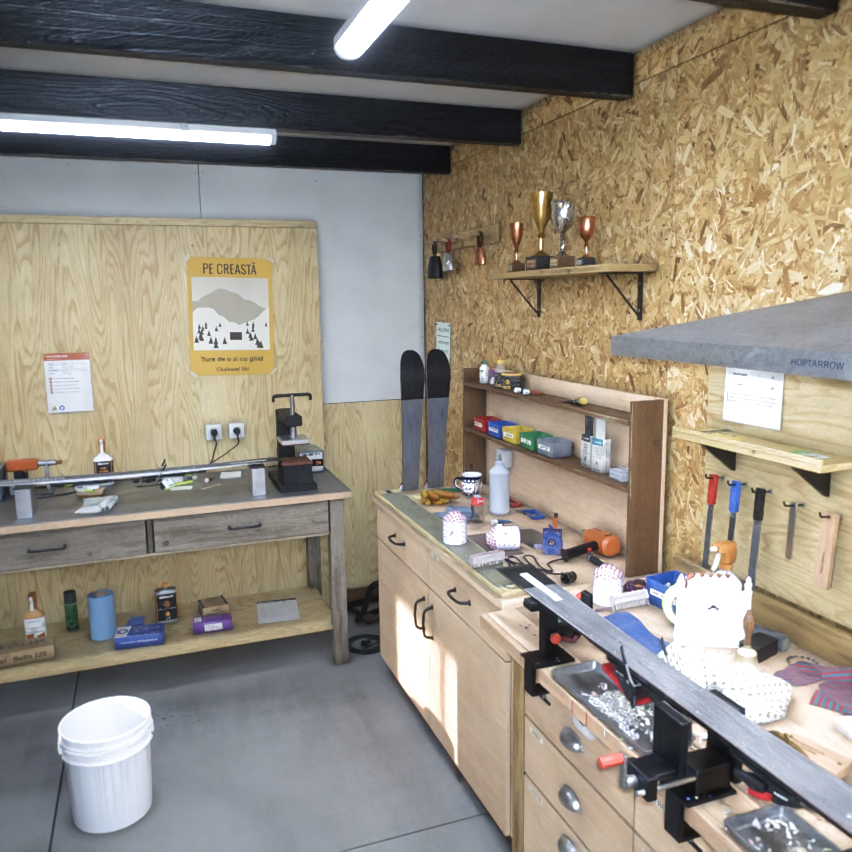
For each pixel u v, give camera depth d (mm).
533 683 1900
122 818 2641
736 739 1269
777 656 1925
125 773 2623
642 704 1553
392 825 2644
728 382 2168
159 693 3564
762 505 2037
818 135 1857
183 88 2773
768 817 1322
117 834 2618
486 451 3737
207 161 3581
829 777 1165
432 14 2141
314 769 2968
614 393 2682
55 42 1928
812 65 1859
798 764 1198
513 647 2014
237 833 2615
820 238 1873
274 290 4119
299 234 4122
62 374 3814
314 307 4208
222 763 3015
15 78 2587
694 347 1419
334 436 4440
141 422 3981
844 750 1524
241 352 4104
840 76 1788
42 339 3763
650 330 1612
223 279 4018
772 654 1921
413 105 3076
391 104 3044
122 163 3844
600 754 1835
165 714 3381
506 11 2126
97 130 2698
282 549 4347
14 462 3641
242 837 2595
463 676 2702
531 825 2220
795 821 1303
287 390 4223
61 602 3974
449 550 2722
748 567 2152
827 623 1903
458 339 4063
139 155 3477
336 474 4478
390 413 4539
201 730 3250
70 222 3730
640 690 1533
